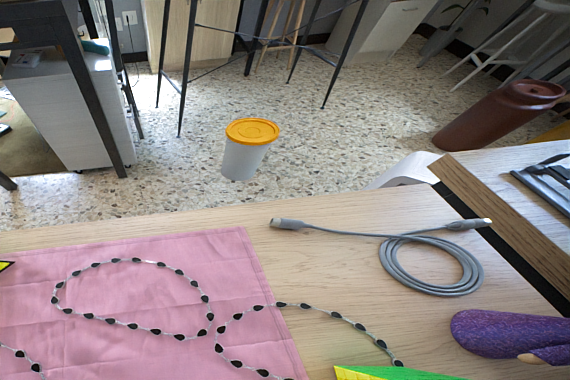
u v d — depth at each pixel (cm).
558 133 93.9
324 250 23.3
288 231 24.5
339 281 21.6
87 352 19.4
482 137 116.7
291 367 18.3
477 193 27.3
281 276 22.1
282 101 160.2
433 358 18.3
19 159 140.3
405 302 20.5
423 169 74.1
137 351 19.3
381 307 20.3
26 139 149.3
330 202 26.2
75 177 132.2
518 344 15.8
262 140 97.7
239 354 18.8
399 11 148.5
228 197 120.4
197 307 20.9
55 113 93.2
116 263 23.4
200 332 19.6
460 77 165.5
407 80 166.5
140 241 24.5
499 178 26.8
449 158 29.2
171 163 134.6
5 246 25.1
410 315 19.9
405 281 20.9
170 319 20.5
